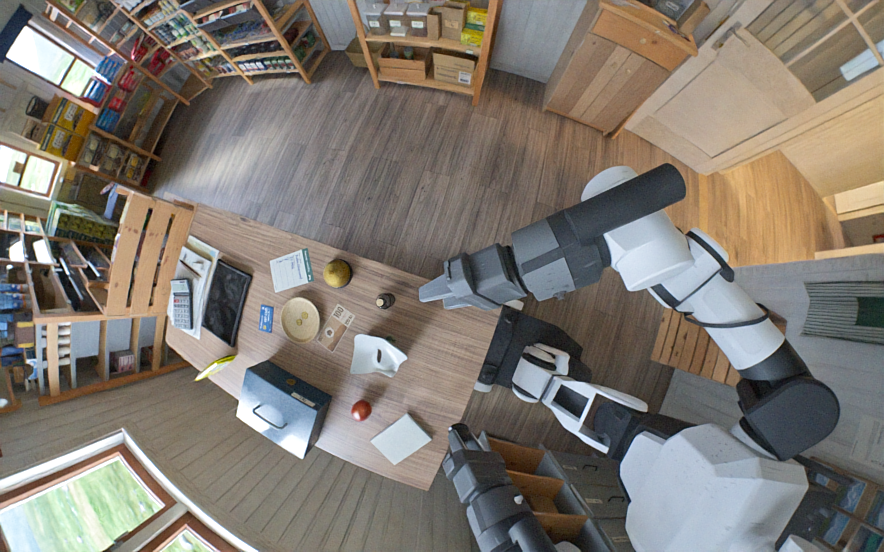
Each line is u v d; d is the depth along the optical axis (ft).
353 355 1.858
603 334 4.156
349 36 5.041
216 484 2.098
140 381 2.882
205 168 5.699
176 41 3.802
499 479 0.853
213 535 1.500
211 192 5.553
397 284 1.901
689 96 2.693
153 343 3.256
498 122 4.828
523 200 4.605
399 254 4.770
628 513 0.705
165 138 6.267
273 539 1.752
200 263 2.064
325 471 3.284
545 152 4.648
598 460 3.476
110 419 1.832
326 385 1.882
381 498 3.063
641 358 3.978
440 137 4.931
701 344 2.795
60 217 2.808
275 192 5.257
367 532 2.356
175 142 6.117
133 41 3.664
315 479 3.015
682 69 2.345
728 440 0.468
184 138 6.052
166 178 5.964
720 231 3.907
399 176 4.936
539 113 4.749
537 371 2.290
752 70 1.375
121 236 1.458
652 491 0.660
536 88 4.819
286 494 2.512
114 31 2.890
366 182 5.005
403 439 1.734
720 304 0.645
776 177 3.568
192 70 5.135
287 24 3.923
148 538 0.963
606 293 4.230
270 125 5.526
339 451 1.811
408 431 1.738
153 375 3.148
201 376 1.765
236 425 3.372
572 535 1.909
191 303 2.042
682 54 1.863
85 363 2.227
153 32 3.425
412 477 1.721
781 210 3.475
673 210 4.164
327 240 4.971
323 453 3.675
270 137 5.474
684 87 2.623
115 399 2.189
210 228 2.186
